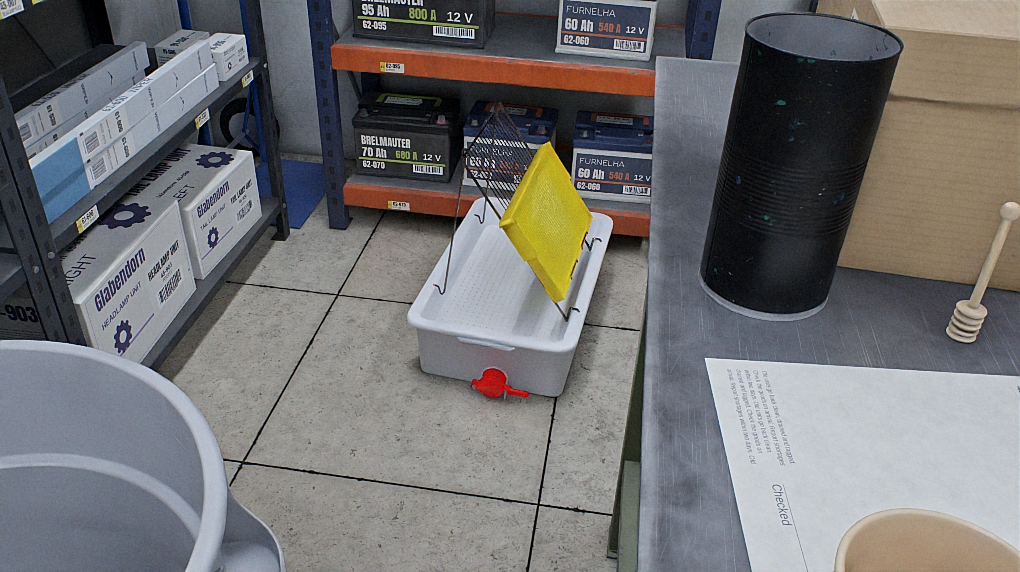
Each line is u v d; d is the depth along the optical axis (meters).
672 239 0.730
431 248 2.405
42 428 0.947
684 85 1.030
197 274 2.024
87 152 1.520
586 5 2.107
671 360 0.595
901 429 0.542
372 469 1.709
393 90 2.693
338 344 2.035
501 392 1.866
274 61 2.702
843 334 0.626
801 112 0.547
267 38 2.662
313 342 2.039
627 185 2.350
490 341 1.815
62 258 1.655
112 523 1.005
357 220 2.521
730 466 0.510
